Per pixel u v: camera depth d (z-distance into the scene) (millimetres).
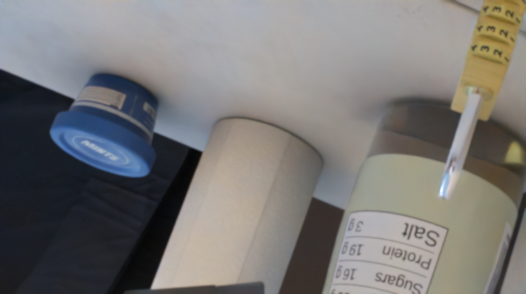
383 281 511
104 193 925
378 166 535
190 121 660
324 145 628
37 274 903
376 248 517
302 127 616
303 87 572
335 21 503
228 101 618
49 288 899
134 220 914
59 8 581
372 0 476
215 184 619
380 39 504
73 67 645
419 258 511
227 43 556
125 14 563
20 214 936
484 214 522
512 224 540
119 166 655
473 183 522
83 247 908
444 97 532
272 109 608
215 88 608
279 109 605
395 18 483
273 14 515
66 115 625
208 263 604
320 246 843
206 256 605
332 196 693
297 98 586
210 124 655
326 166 654
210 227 610
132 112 628
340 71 544
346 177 659
